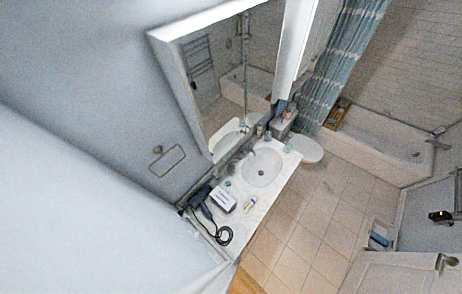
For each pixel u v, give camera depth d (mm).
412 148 2115
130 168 653
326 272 1583
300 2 838
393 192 2034
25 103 348
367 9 1171
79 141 464
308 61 1208
